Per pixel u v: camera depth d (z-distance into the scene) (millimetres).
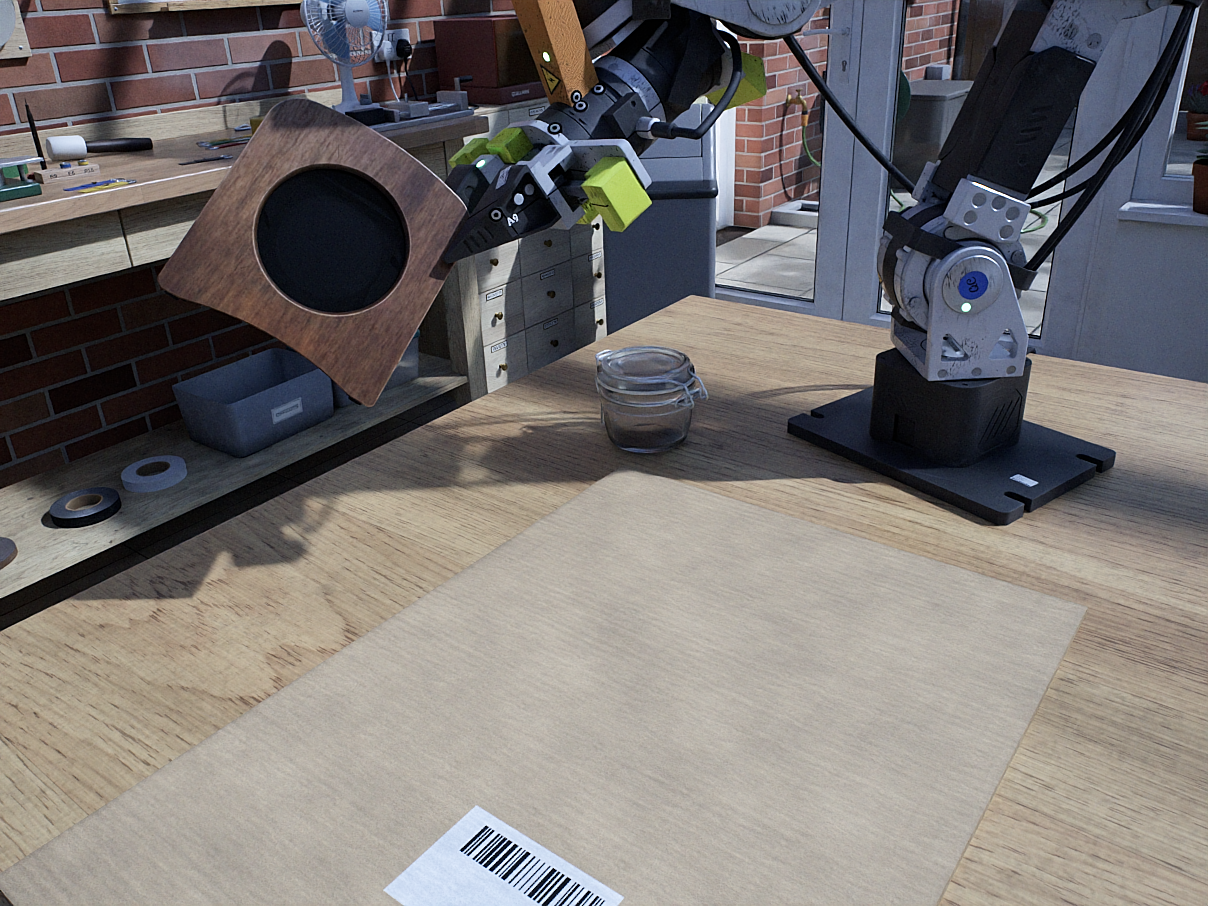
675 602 520
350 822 393
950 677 455
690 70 542
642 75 538
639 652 483
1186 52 2447
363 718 448
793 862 365
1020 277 590
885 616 500
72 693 481
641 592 530
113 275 2406
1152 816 381
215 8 2405
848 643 481
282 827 392
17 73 2135
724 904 350
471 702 455
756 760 413
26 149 2164
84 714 467
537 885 361
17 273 1753
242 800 406
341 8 2472
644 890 357
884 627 491
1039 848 370
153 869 376
